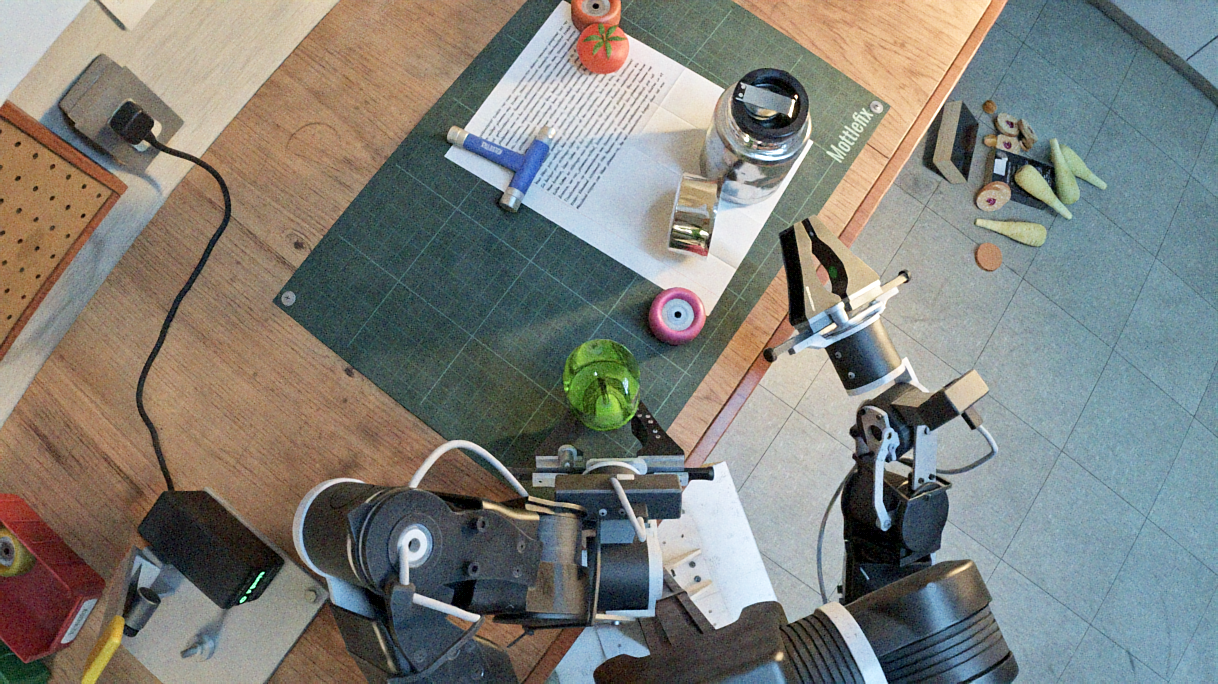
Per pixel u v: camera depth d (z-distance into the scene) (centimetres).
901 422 63.2
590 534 60.0
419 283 79.9
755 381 79.4
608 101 84.5
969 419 58.5
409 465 76.6
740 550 118.3
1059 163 175.1
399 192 81.8
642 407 71.7
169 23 66.1
